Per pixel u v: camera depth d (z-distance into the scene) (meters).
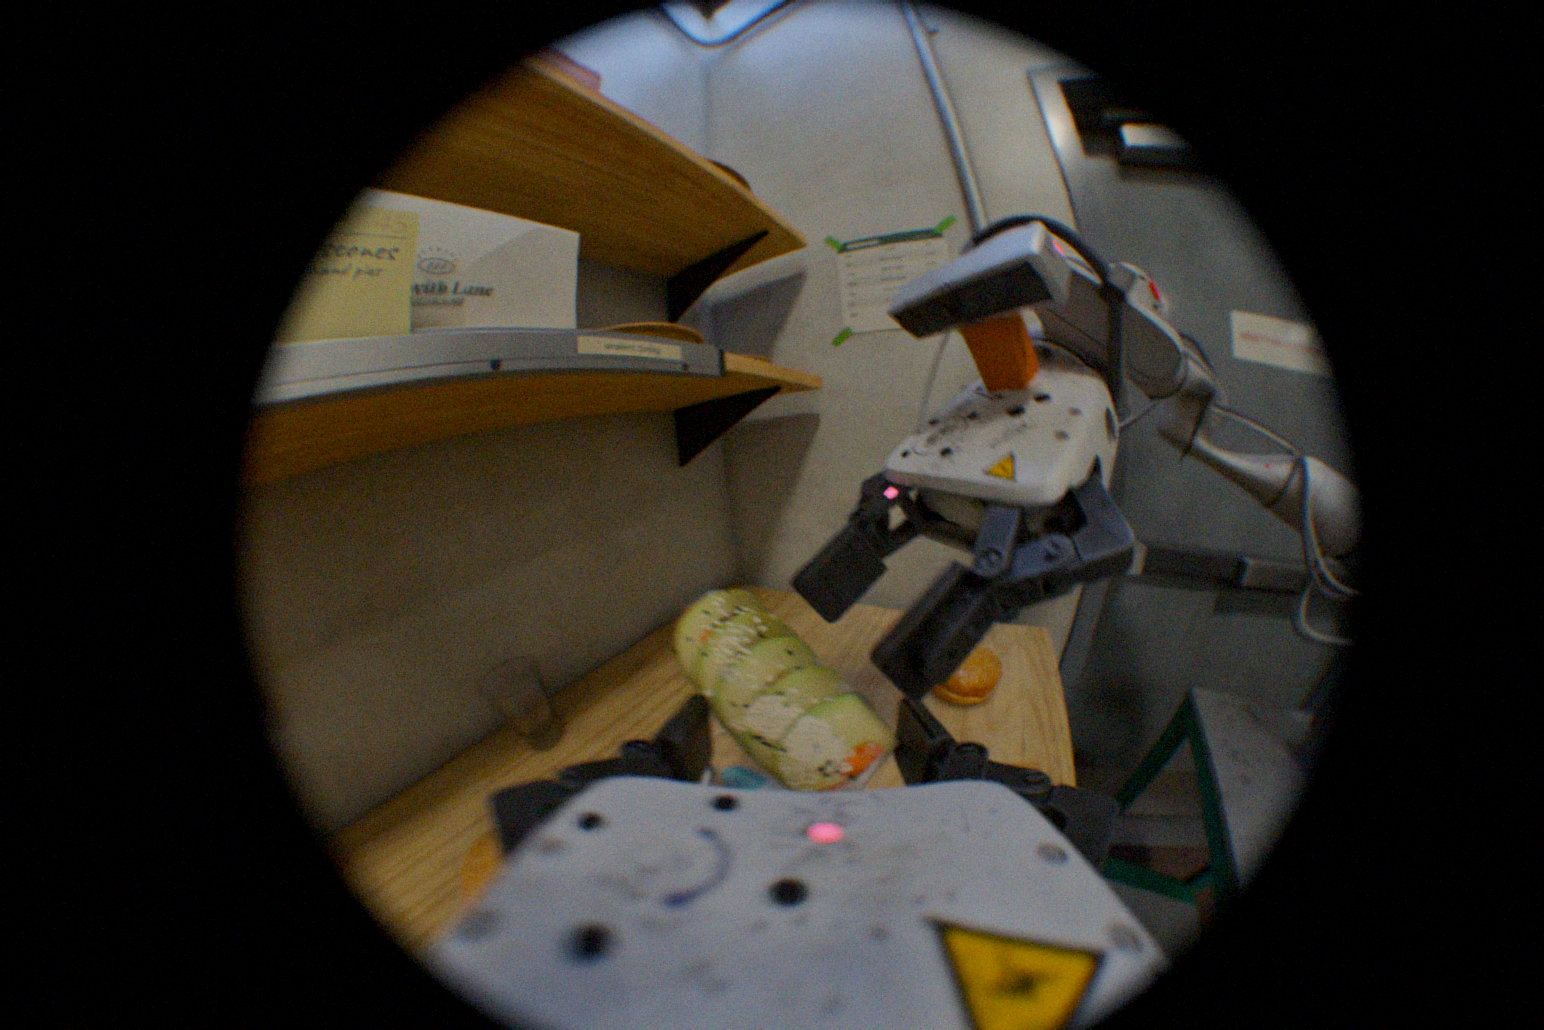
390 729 0.193
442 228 0.082
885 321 0.517
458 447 0.293
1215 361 0.260
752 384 0.478
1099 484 0.083
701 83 0.352
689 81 0.324
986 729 0.334
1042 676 0.395
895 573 0.683
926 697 0.412
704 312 0.661
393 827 0.129
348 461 0.157
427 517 0.266
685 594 0.736
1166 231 0.211
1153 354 0.076
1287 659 0.246
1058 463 0.085
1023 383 0.117
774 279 0.581
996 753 0.296
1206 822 0.133
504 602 0.379
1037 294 0.078
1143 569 0.456
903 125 0.301
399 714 0.210
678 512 0.698
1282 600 0.255
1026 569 0.084
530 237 0.142
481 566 0.345
